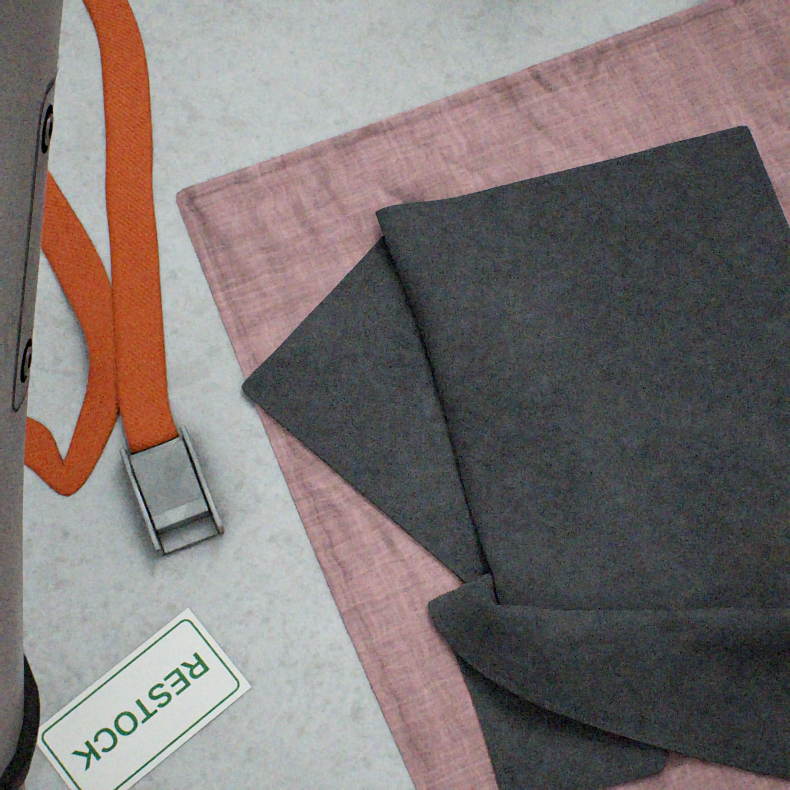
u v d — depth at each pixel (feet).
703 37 2.769
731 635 2.356
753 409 2.537
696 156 2.682
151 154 2.693
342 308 2.591
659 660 2.352
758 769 2.352
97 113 2.721
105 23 2.776
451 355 2.528
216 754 2.369
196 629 2.427
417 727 2.379
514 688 2.351
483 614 2.353
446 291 2.565
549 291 2.603
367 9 2.790
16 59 0.602
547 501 2.468
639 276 2.612
